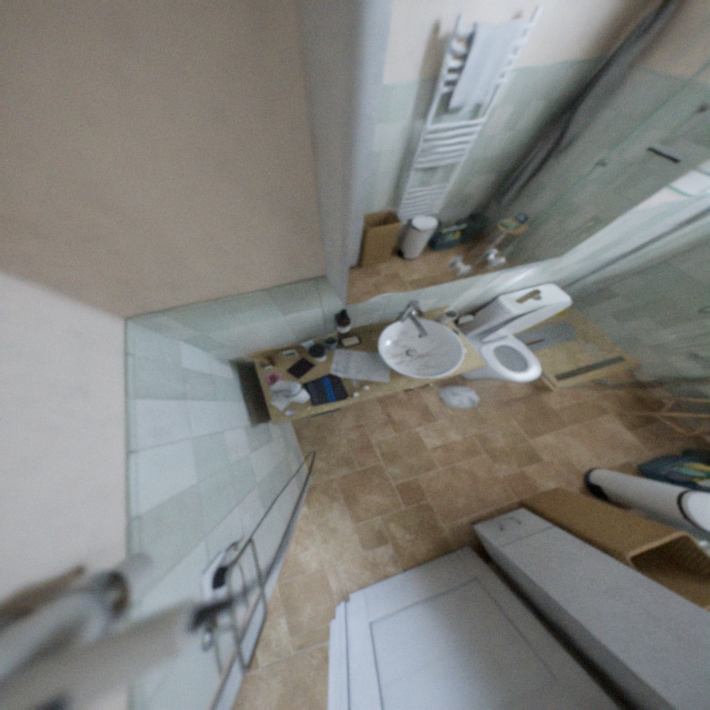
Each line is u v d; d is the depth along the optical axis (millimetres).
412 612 999
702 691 502
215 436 618
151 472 389
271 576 587
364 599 1125
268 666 1080
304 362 942
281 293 553
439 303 959
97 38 166
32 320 323
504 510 1338
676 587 871
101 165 236
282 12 176
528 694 661
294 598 1184
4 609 204
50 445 283
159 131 223
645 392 1639
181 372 593
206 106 215
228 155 257
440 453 1483
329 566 1239
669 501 1056
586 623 677
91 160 230
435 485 1402
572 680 656
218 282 463
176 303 493
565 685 651
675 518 1044
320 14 155
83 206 268
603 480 1323
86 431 329
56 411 304
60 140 211
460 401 1558
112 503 321
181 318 542
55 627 168
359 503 1367
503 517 1227
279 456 1035
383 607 1053
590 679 647
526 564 918
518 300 1023
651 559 996
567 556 904
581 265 977
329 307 705
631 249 949
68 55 170
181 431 501
